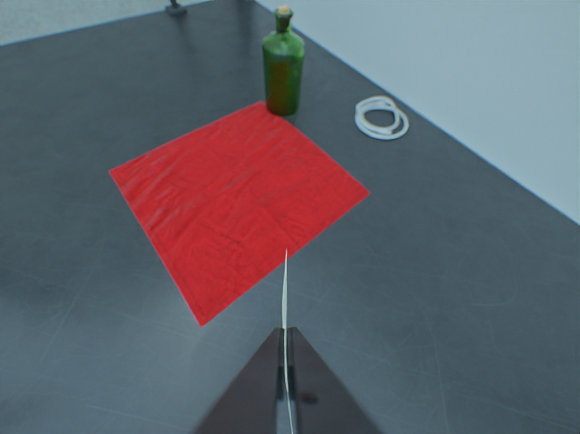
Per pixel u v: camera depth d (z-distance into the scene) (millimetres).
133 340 307
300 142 503
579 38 325
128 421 267
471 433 275
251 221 402
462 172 481
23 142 470
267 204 420
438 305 346
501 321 339
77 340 304
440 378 301
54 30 739
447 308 344
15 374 284
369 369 302
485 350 319
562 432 279
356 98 592
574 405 292
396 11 498
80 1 726
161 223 392
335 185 449
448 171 481
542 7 338
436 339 323
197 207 411
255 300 338
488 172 484
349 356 308
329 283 355
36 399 273
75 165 447
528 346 324
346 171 469
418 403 287
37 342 301
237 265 362
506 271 377
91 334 308
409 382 297
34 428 260
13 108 518
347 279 360
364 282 358
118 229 384
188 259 363
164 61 638
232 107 553
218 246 376
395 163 486
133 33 706
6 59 610
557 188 429
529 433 277
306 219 408
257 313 330
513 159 461
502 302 352
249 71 632
